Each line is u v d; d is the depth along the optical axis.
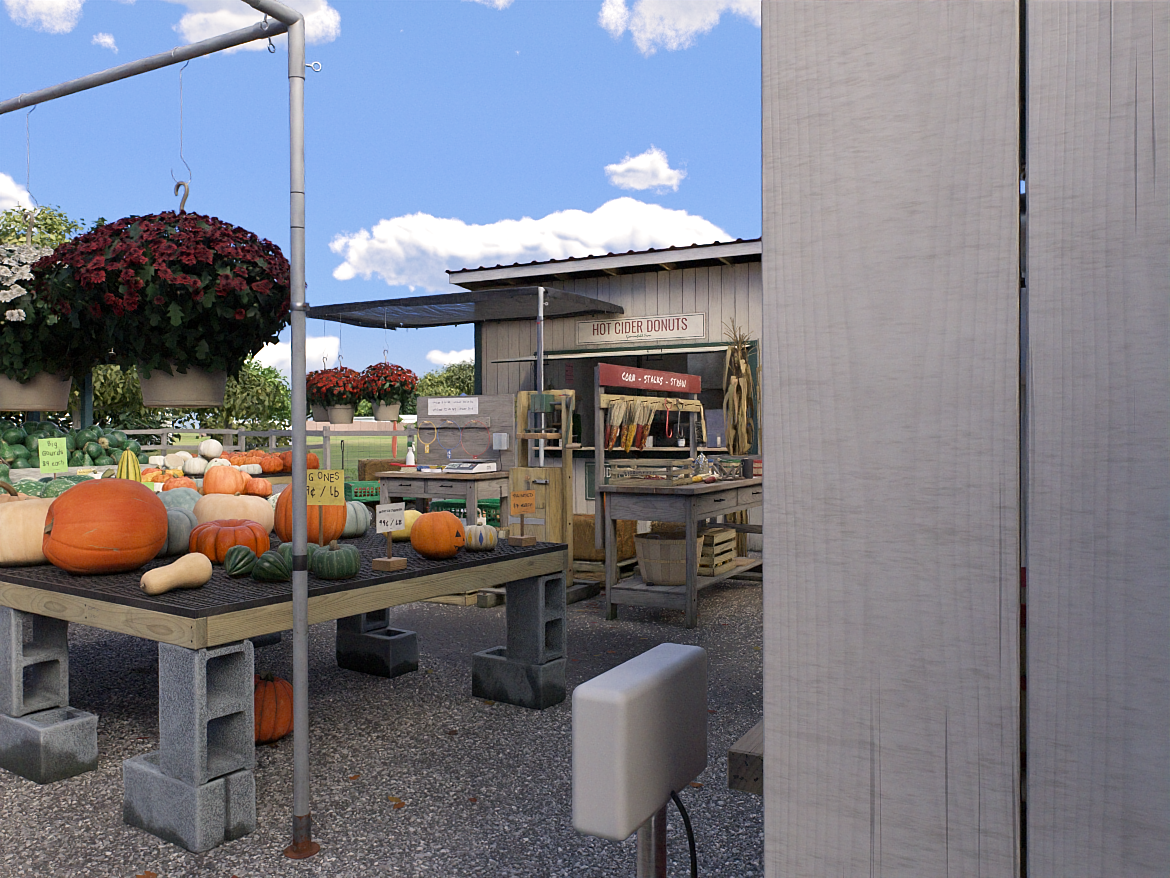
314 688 4.366
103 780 3.227
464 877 2.520
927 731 0.667
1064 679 0.624
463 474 7.656
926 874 0.668
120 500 3.246
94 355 3.338
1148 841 0.602
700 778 3.230
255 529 3.581
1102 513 0.613
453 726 3.801
